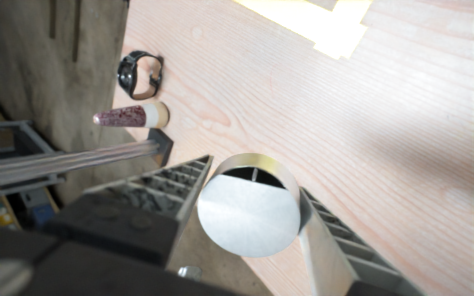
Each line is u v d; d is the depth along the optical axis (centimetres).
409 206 26.0
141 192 7.3
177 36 42.8
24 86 387.3
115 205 6.1
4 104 460.6
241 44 35.3
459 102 22.7
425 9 23.2
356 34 26.6
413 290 7.3
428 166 24.6
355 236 9.4
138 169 233.5
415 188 25.5
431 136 24.1
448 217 24.3
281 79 32.4
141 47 49.2
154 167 217.7
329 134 29.7
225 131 39.5
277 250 11.1
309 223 10.3
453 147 23.3
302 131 31.7
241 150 38.1
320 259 8.5
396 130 25.7
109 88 243.0
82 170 309.3
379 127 26.6
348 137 28.5
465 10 21.9
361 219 29.0
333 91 28.8
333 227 9.5
